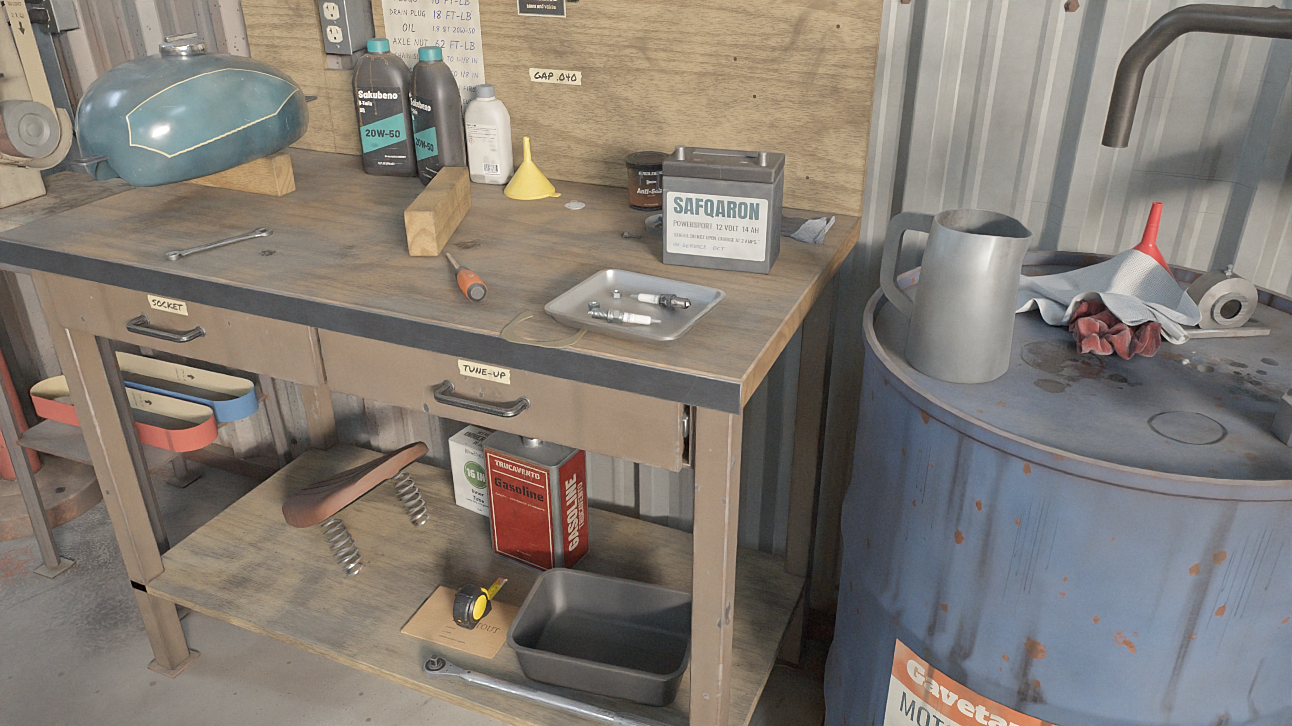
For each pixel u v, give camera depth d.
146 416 2.065
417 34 1.667
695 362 1.046
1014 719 1.019
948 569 1.011
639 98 1.550
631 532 1.878
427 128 1.568
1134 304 1.093
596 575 1.634
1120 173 1.360
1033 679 0.985
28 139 1.710
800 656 1.842
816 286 1.272
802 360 1.564
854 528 1.195
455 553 1.824
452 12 1.621
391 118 1.653
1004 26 1.341
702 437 1.098
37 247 1.400
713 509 1.136
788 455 1.791
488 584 1.743
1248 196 1.289
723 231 1.262
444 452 2.166
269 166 1.582
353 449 2.159
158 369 2.209
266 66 1.585
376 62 1.617
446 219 1.380
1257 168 1.270
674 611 1.609
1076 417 0.960
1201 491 0.833
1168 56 1.275
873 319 1.159
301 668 1.858
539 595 1.614
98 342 1.727
